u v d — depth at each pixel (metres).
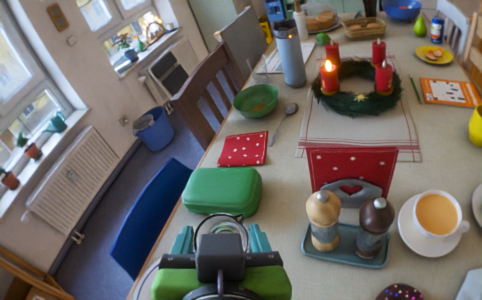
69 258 1.535
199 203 0.566
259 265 0.172
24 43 1.375
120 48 2.177
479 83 1.259
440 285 0.321
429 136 0.558
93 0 1.858
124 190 1.908
